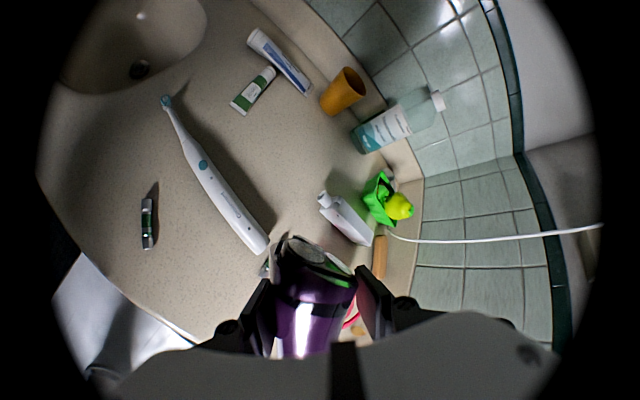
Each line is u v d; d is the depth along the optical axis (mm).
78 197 58
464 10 112
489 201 226
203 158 151
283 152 244
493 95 174
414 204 389
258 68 233
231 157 193
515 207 170
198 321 132
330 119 325
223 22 192
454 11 124
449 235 272
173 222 138
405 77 264
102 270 70
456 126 270
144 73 190
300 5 222
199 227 157
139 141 116
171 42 217
